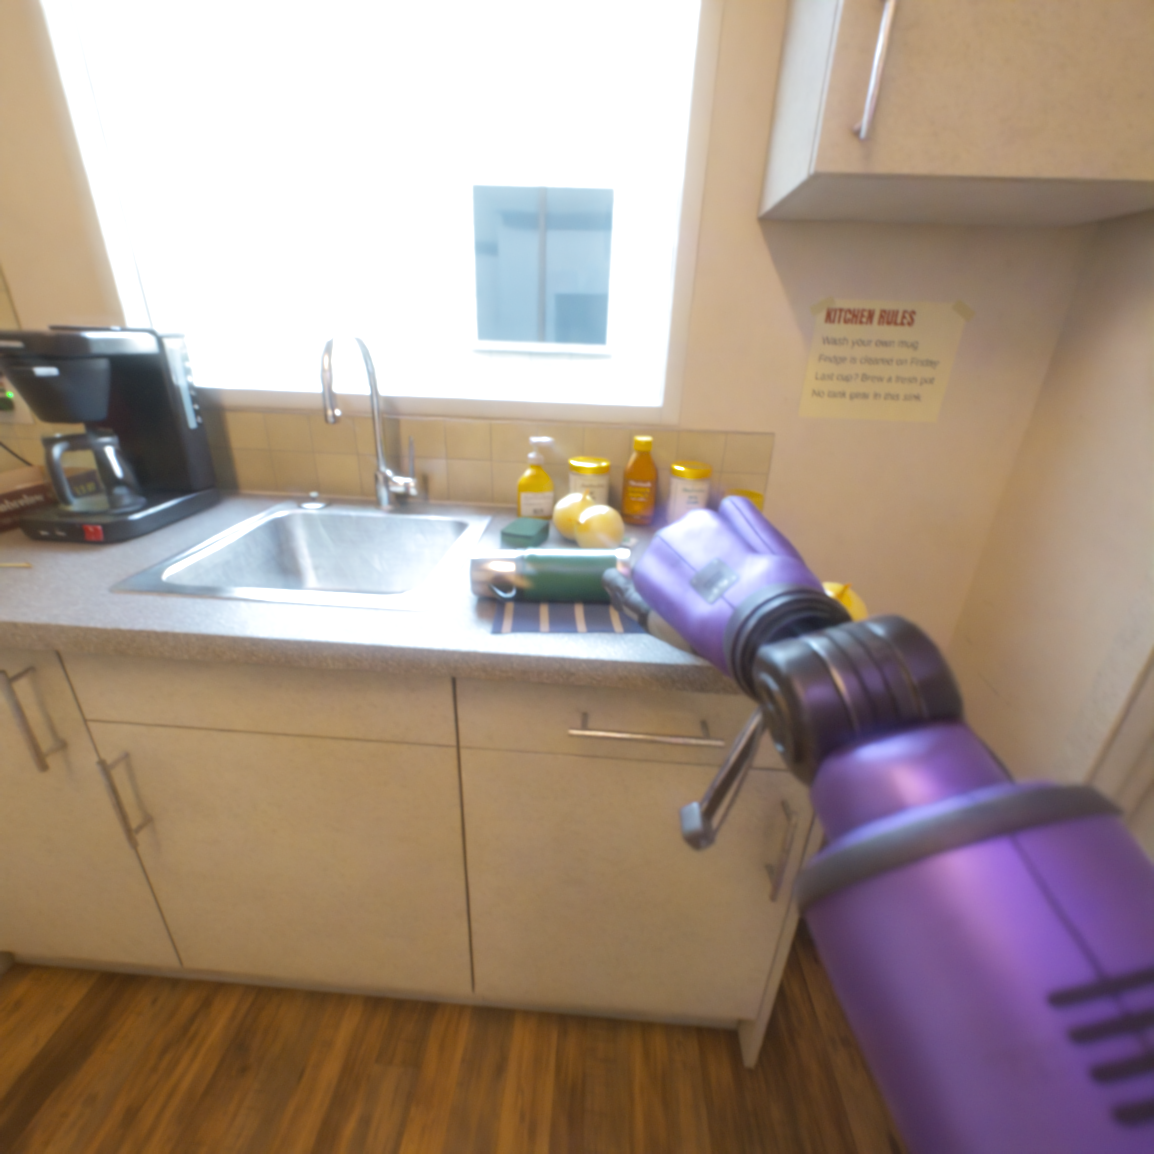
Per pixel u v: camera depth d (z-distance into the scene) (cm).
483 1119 96.1
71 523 91.8
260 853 89.1
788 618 35.8
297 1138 93.0
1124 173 69.6
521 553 76.3
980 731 118.5
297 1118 95.3
